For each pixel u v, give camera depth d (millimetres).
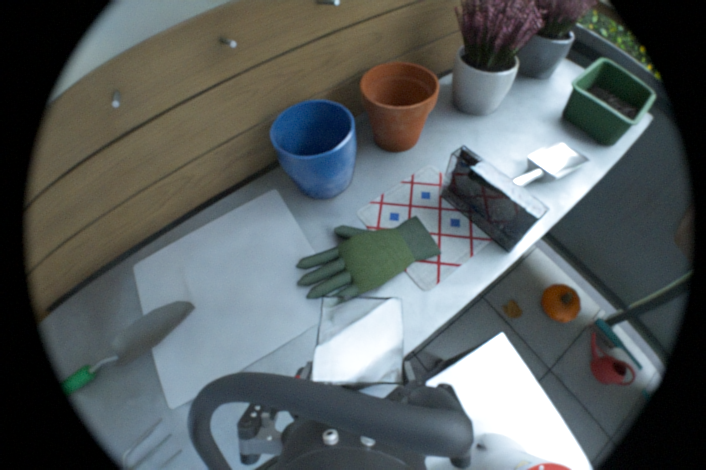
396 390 191
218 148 500
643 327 1008
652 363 1069
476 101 596
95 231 449
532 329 1195
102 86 321
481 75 542
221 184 557
